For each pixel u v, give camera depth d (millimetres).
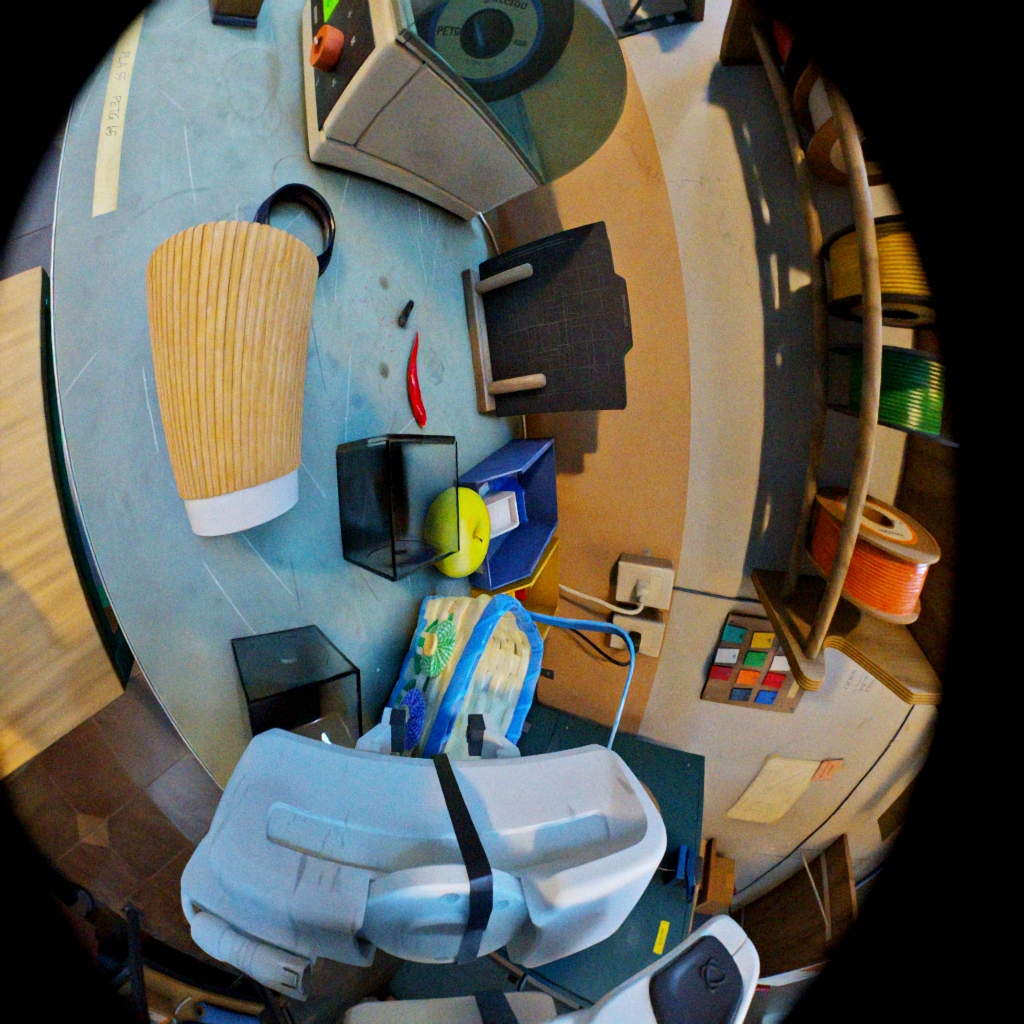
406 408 277
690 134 163
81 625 96
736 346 250
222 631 144
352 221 194
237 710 148
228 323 76
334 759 101
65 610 81
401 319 251
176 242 50
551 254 274
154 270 51
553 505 466
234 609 152
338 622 227
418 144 164
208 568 136
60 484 83
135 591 92
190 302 63
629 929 200
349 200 186
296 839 63
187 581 123
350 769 98
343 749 109
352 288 208
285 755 93
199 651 128
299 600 196
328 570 218
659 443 384
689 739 460
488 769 110
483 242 371
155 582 104
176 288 57
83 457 60
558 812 86
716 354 277
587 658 606
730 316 242
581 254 253
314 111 114
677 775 375
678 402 343
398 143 157
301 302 106
